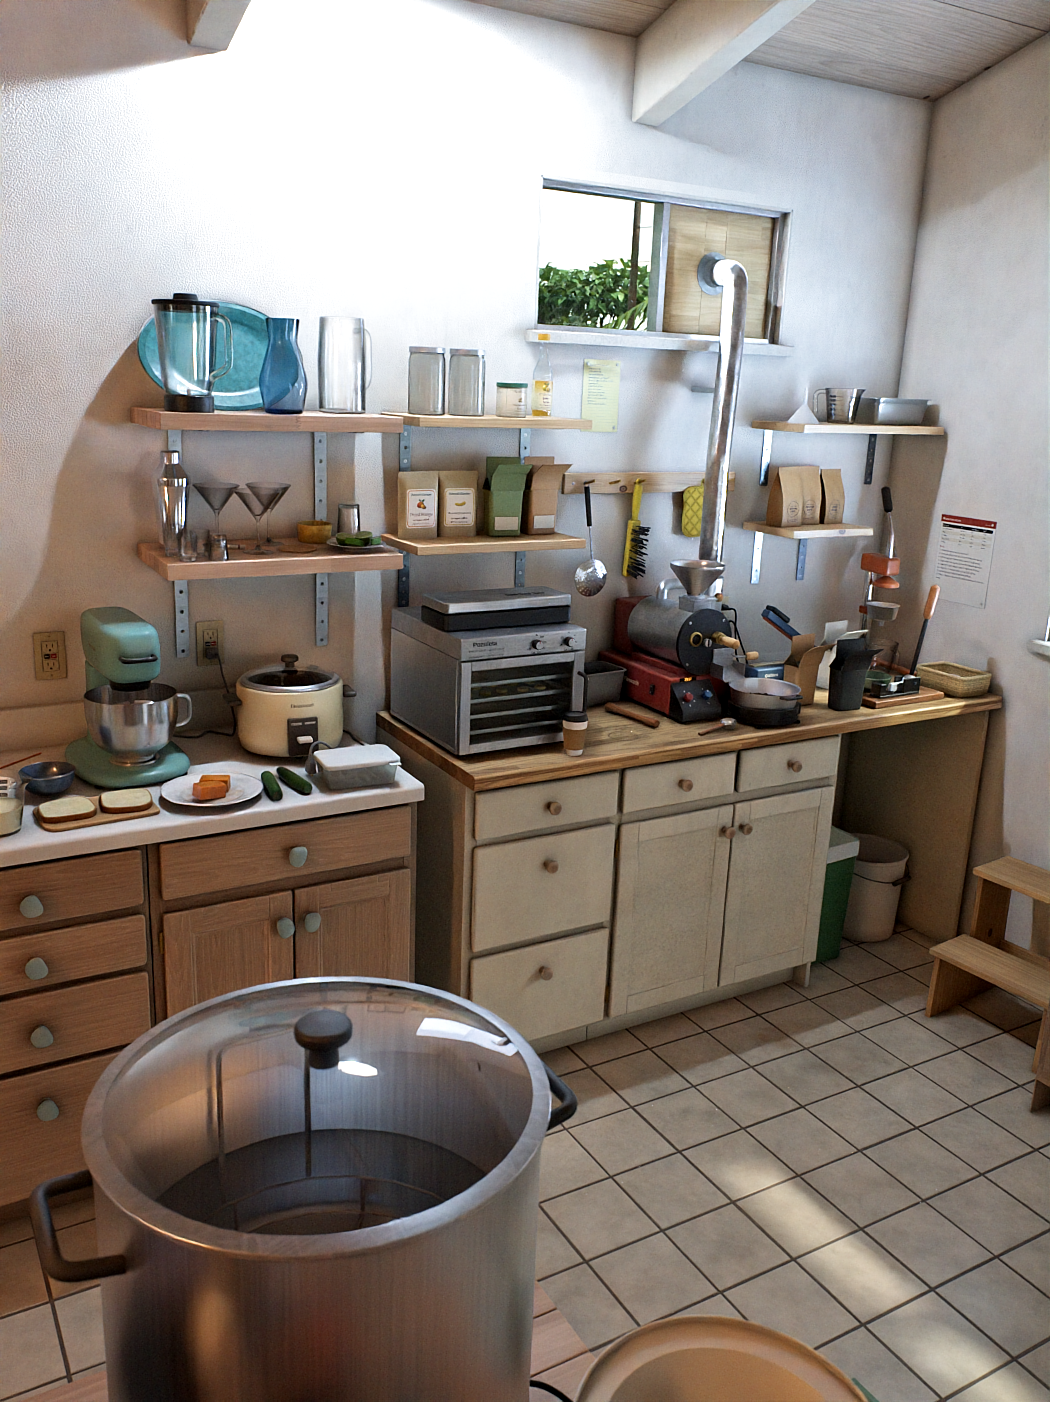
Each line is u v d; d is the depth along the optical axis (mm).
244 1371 750
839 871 3736
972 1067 3256
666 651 3332
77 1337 2237
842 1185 2751
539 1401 1080
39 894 2288
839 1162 2832
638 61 3151
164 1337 767
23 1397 2103
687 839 3199
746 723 3286
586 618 3539
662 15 3045
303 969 2630
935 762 3926
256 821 2461
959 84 3615
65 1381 2140
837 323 3746
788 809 3360
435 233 3001
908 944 3968
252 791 2515
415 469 3136
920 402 3768
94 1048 2426
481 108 2980
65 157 2540
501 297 3137
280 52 2706
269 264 2812
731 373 3399
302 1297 733
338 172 2840
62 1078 2407
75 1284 2365
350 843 2610
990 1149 2904
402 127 2891
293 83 2737
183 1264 741
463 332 3107
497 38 2956
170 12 2572
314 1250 722
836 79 3499
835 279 3697
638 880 3146
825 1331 2322
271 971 2591
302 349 2903
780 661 3758
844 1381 731
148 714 2528
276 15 2682
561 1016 3117
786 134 3468
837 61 3392
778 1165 2813
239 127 2702
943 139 3699
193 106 2642
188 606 2919
